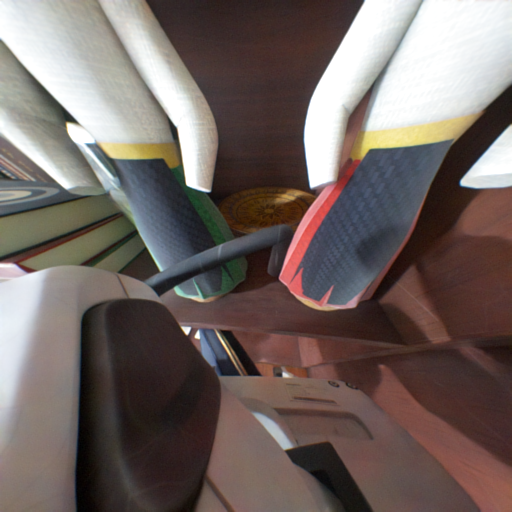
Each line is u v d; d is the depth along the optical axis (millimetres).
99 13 53
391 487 54
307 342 387
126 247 204
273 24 210
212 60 233
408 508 51
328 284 111
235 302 153
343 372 241
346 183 76
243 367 142
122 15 52
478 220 86
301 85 240
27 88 63
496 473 99
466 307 89
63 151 70
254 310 145
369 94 185
